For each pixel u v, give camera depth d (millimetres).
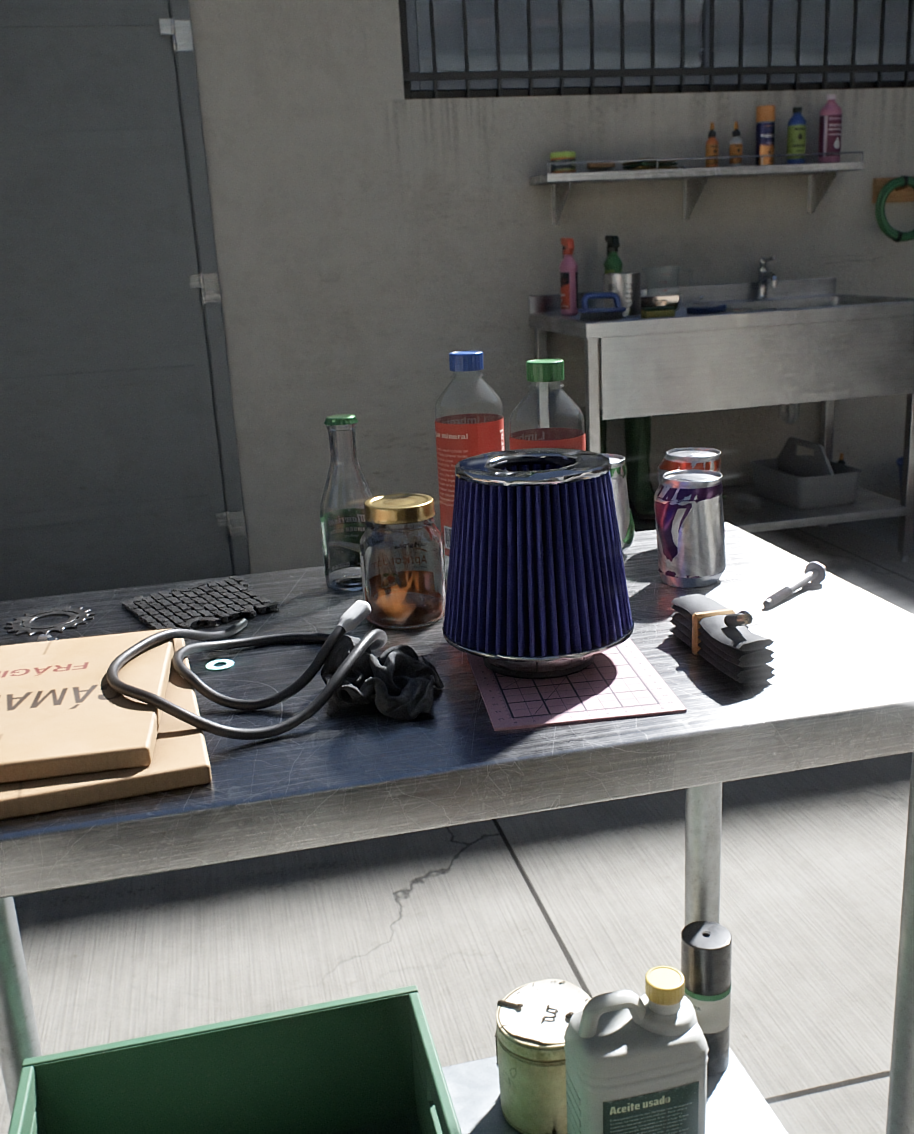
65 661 838
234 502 3912
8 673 819
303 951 1915
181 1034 1144
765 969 1806
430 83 3737
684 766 735
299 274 3770
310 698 818
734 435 4290
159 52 3499
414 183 3776
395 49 3651
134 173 3574
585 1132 1081
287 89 3610
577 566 789
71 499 3796
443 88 3751
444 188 3803
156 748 715
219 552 3958
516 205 3872
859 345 3632
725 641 803
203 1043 1150
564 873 2108
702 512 999
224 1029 1151
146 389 3757
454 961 1867
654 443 4223
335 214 3745
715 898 1308
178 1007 1789
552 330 3732
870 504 3915
